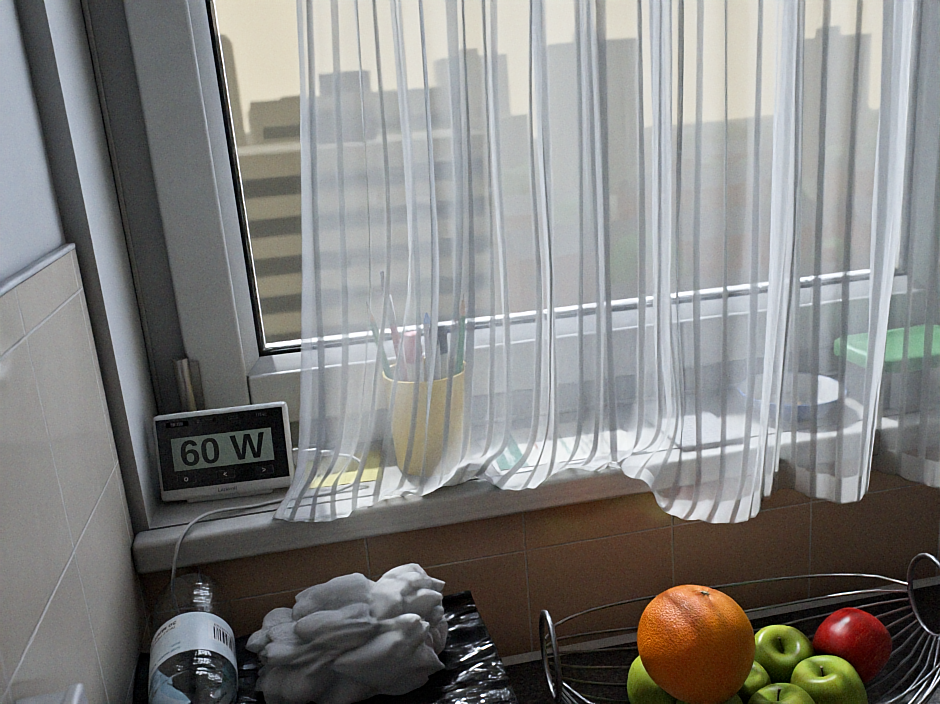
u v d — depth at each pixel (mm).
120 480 770
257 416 844
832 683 724
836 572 950
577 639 910
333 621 684
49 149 706
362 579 724
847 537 941
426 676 698
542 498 836
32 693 502
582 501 845
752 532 917
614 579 900
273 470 846
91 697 609
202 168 845
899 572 966
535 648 903
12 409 529
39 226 659
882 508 940
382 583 723
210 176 848
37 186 667
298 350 929
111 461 748
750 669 701
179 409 920
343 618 689
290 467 850
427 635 701
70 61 737
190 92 825
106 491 719
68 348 664
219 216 860
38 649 521
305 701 675
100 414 732
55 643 551
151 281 882
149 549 776
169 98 823
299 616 714
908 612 928
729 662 683
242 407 845
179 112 828
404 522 815
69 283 690
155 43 809
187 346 885
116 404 768
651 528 893
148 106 822
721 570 922
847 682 724
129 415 783
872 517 941
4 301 540
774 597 943
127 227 861
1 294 534
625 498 878
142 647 771
